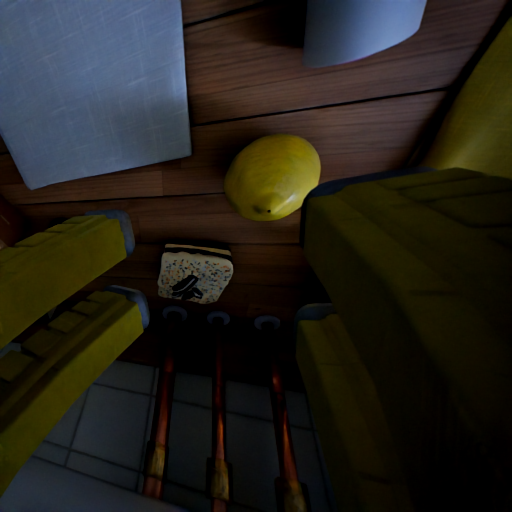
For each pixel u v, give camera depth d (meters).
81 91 0.247
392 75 0.189
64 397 0.075
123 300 0.096
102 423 0.411
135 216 0.335
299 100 0.213
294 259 0.313
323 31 0.157
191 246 0.325
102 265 0.079
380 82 0.193
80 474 0.143
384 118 0.206
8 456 0.062
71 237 0.075
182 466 0.351
